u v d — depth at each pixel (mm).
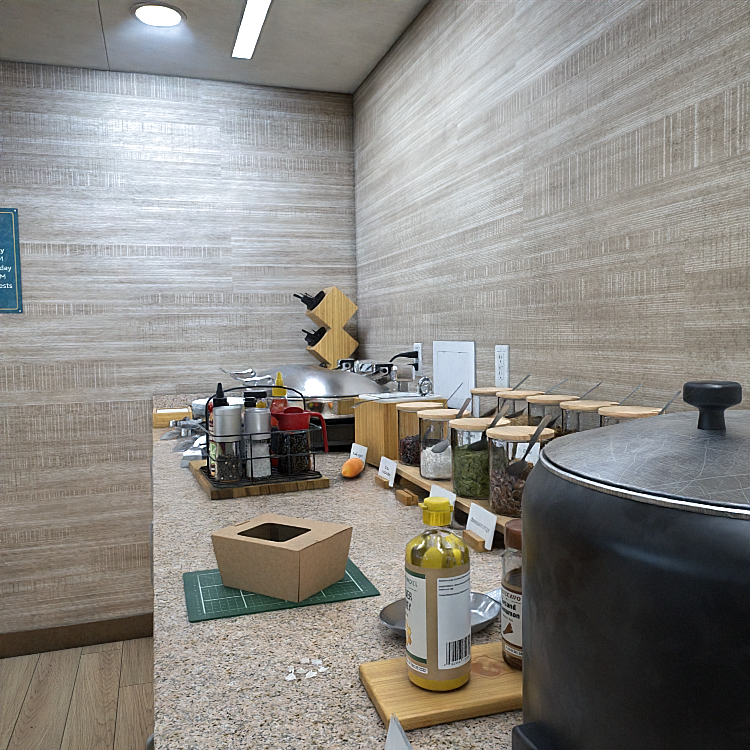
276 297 2958
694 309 1167
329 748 561
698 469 355
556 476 415
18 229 2629
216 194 2856
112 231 2737
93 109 2692
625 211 1326
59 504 2730
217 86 2834
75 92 2668
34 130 2631
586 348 1461
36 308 2666
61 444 2721
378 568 988
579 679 374
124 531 2813
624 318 1340
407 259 2454
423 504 631
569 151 1493
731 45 1073
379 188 2719
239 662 712
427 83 2222
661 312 1243
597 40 1388
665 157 1218
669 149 1208
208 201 2847
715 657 312
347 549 939
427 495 1423
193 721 604
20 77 2606
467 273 1995
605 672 357
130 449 2803
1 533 2670
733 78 1072
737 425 416
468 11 1927
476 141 1910
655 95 1236
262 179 2912
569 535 378
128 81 2726
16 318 2646
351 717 606
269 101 2904
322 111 2977
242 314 2916
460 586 613
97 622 2789
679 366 1205
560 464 415
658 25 1223
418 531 1167
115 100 2715
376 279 2798
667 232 1221
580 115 1451
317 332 2936
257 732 586
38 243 2656
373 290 2841
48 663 2641
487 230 1868
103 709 2307
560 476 407
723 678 310
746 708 305
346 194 3031
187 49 2514
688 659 320
